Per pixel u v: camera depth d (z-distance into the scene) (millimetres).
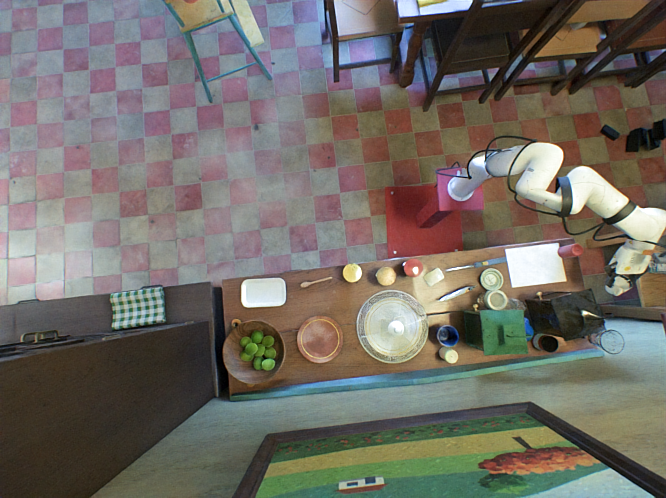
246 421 1068
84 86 2489
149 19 2562
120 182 2389
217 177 2391
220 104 2467
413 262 1326
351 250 2318
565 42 2030
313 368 1366
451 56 1866
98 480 737
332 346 1371
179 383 1127
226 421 1090
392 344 1281
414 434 792
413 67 2265
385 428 838
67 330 1428
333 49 2147
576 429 696
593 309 1113
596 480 545
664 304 1923
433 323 1389
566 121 2441
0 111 2464
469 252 1428
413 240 2313
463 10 1717
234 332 1315
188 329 1236
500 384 1133
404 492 574
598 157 2404
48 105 2469
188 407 1169
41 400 626
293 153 2414
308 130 2437
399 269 1419
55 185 2387
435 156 2408
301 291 1408
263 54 2520
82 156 2415
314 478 652
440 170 1544
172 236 2335
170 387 1069
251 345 1299
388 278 1318
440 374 1258
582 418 810
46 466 620
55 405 653
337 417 1009
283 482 651
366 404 1093
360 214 2352
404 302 1383
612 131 2406
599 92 2471
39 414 618
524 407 855
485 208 2356
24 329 1429
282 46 2528
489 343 1158
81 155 2416
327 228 2339
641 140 2371
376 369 1365
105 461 763
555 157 1011
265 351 1328
